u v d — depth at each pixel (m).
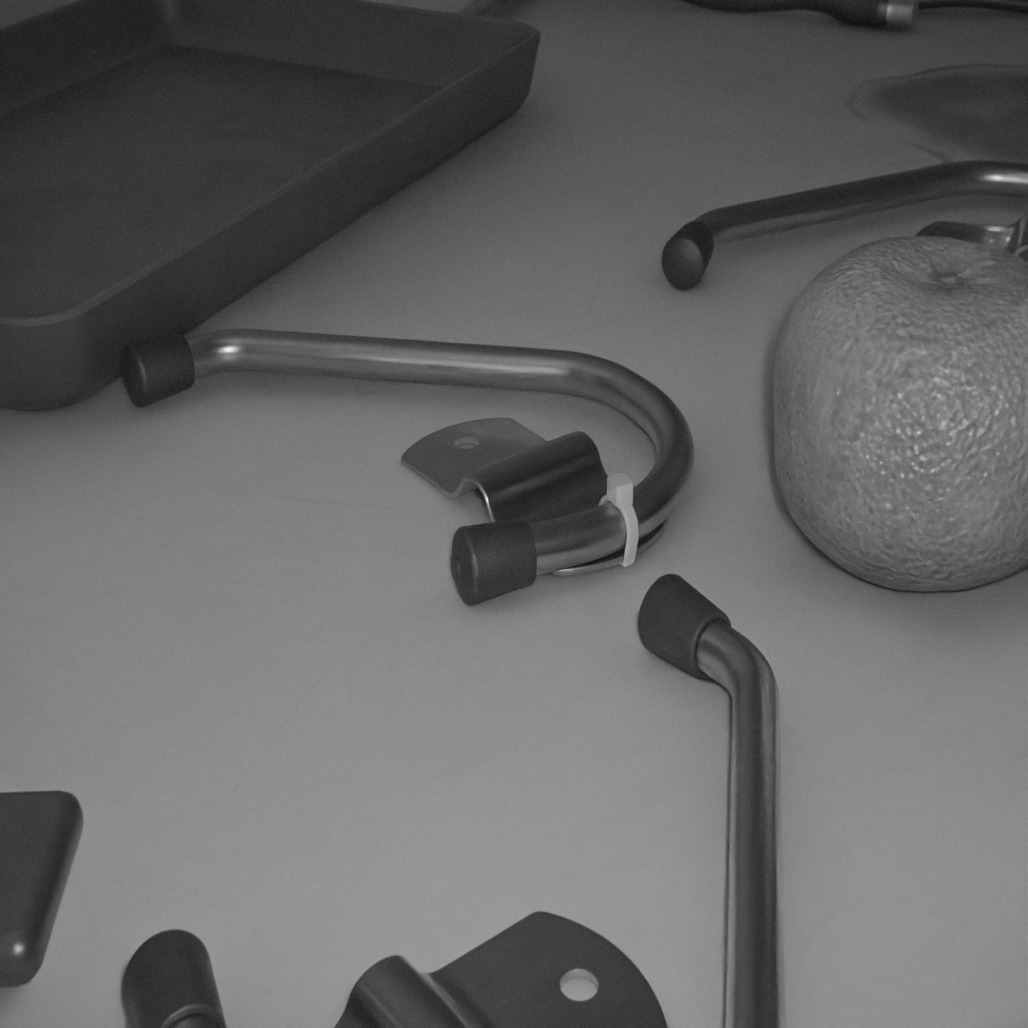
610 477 0.334
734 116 0.578
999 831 0.270
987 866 0.263
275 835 0.271
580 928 0.250
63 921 0.255
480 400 0.400
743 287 0.455
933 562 0.312
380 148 0.490
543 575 0.335
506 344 0.426
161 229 0.481
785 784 0.280
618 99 0.596
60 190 0.508
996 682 0.304
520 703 0.299
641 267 0.467
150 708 0.299
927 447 0.304
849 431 0.310
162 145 0.542
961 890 0.259
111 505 0.359
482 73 0.538
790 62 0.631
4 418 0.393
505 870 0.263
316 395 0.402
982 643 0.314
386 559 0.340
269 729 0.294
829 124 0.570
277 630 0.319
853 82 0.609
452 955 0.248
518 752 0.288
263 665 0.310
